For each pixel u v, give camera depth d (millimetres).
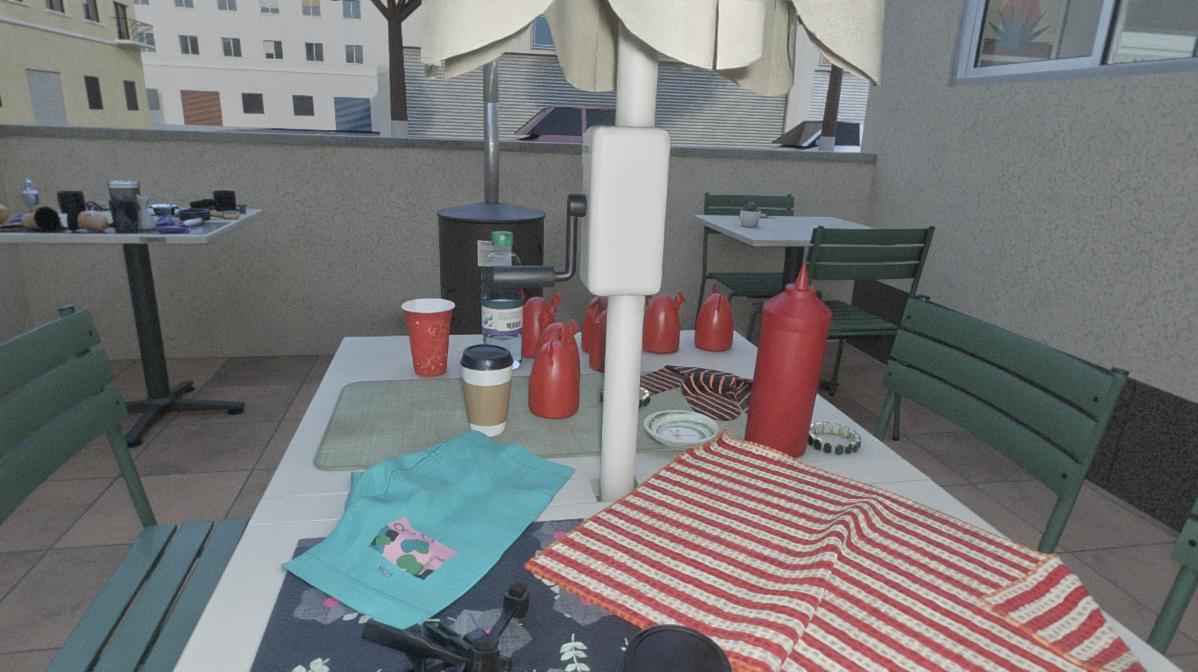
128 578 1064
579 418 947
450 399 994
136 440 2431
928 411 3019
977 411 1222
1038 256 2661
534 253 2811
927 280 3292
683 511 728
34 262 3078
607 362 724
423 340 1062
